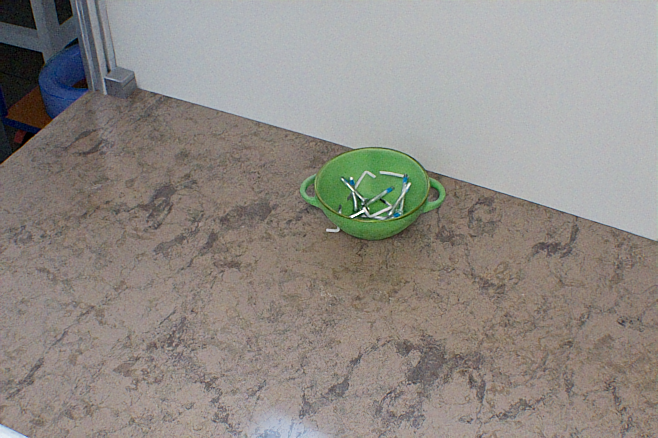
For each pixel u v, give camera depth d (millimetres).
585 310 990
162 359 953
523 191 1135
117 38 1324
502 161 1120
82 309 1012
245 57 1222
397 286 1030
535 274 1038
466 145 1133
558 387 908
